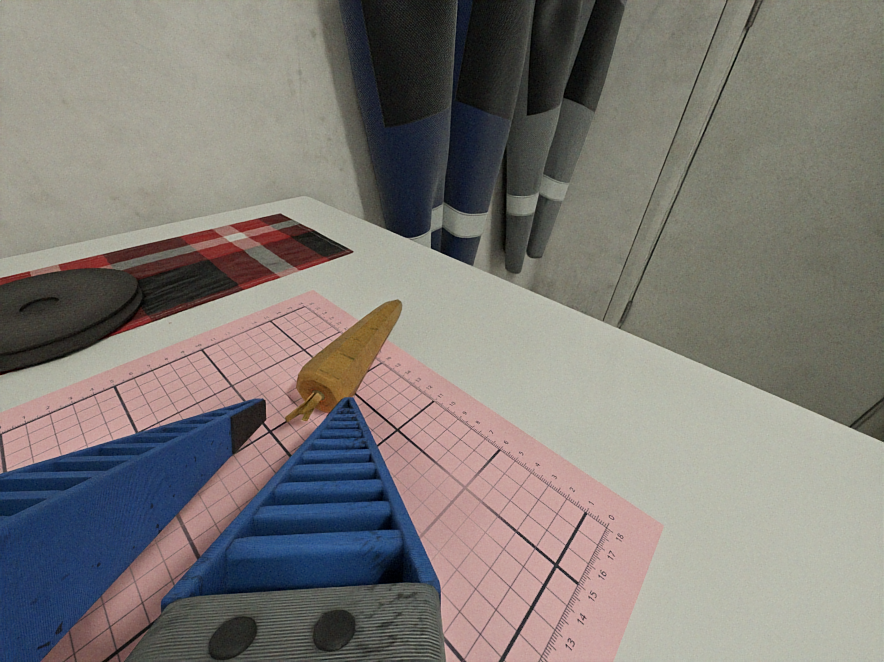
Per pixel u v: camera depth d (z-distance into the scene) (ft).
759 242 2.952
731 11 2.477
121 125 1.213
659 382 0.799
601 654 0.409
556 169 3.022
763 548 0.520
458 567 0.475
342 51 1.645
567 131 2.858
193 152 1.395
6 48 0.977
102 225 1.288
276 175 1.667
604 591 0.460
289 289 1.052
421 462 0.600
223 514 0.517
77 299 0.910
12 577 0.187
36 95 1.051
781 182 2.712
